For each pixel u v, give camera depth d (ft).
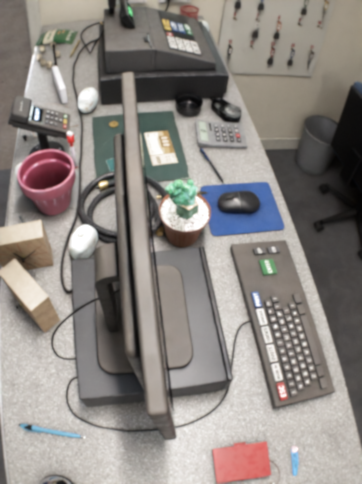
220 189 3.560
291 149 8.495
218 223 3.358
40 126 3.202
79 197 3.383
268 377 2.624
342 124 5.813
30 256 2.856
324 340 2.875
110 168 3.593
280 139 8.196
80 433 2.390
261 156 3.854
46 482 2.070
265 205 3.505
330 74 6.866
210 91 4.172
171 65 3.912
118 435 2.410
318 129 8.020
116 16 4.097
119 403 2.480
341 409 2.587
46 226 3.226
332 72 6.826
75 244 2.900
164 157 3.717
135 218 1.439
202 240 3.270
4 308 2.808
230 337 2.844
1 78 9.312
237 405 2.579
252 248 3.188
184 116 4.085
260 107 7.417
